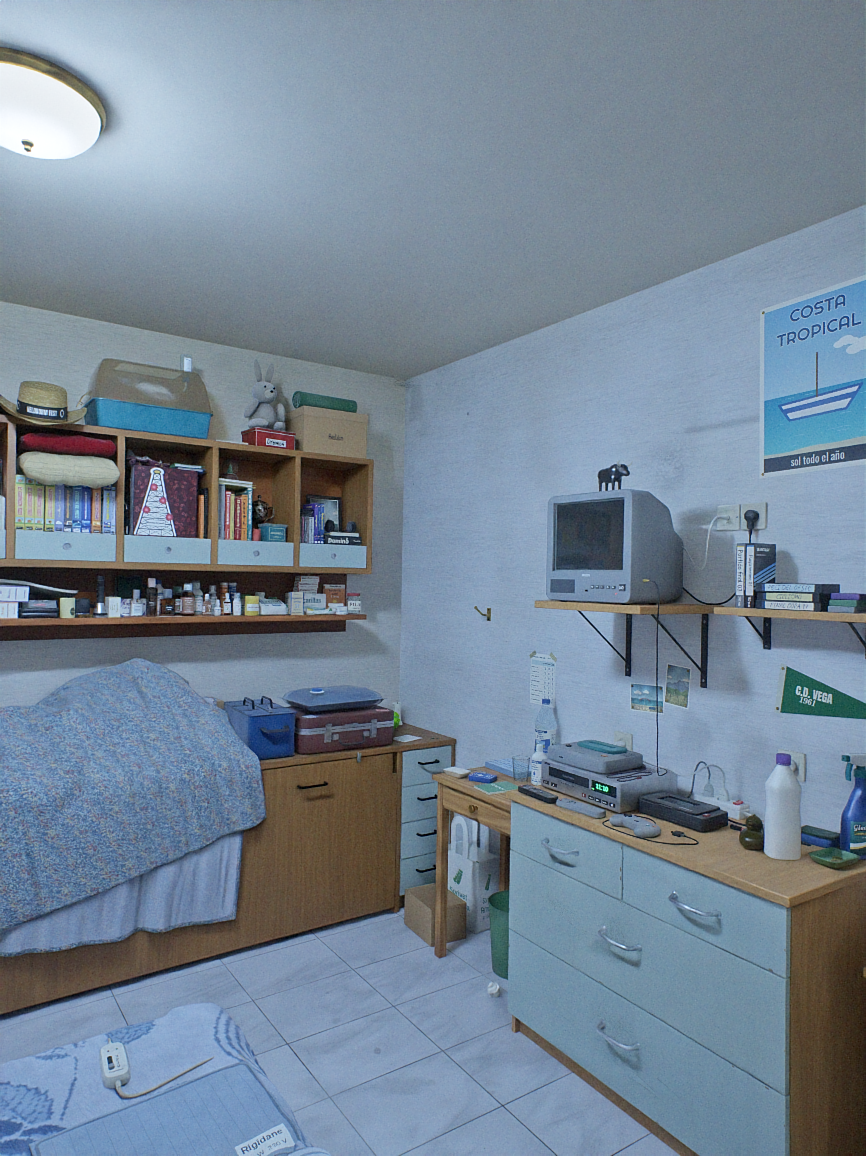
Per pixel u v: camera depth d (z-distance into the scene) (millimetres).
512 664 3343
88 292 2923
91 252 2559
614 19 1460
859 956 1970
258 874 3117
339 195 2135
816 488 2243
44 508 2950
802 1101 1828
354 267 2624
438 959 3078
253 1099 1478
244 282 2781
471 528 3599
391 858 3470
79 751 2789
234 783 3019
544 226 2296
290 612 3534
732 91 1666
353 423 3644
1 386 3049
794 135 1824
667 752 2662
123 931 2789
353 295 2883
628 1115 2219
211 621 3293
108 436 3058
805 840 2147
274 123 1808
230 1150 1355
